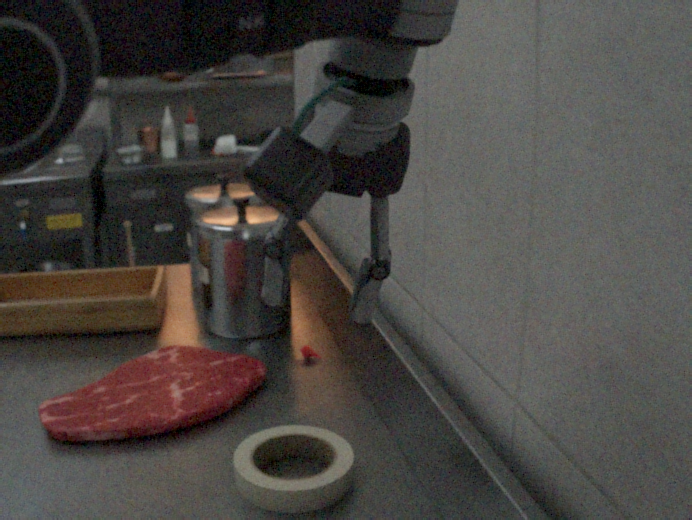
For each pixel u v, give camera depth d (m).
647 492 0.334
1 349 0.898
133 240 2.425
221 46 0.193
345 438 0.706
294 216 0.252
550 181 0.421
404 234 0.710
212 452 0.677
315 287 1.047
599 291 0.377
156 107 2.853
